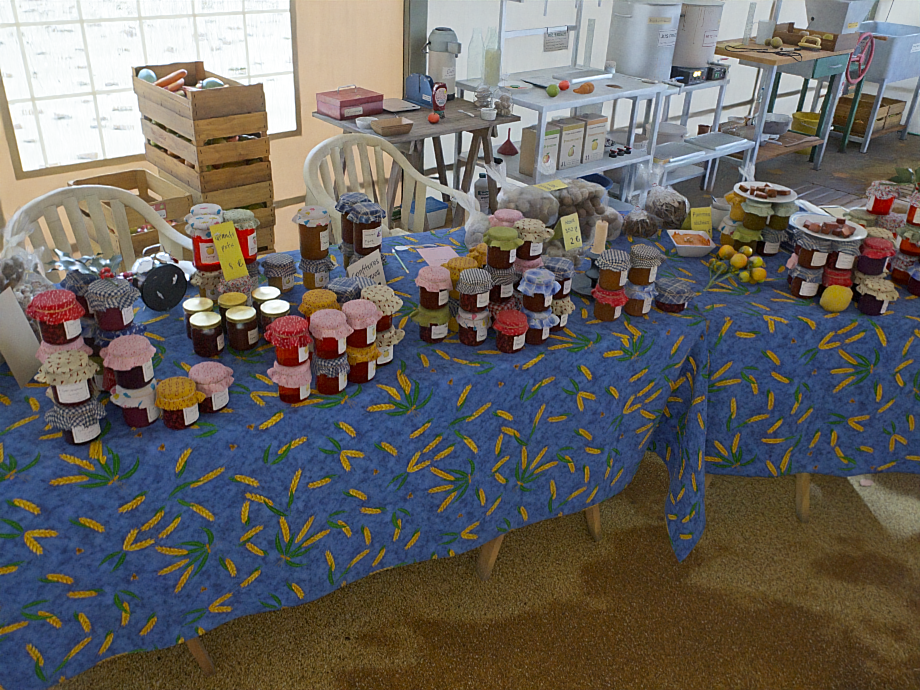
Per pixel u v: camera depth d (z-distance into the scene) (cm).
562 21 475.7
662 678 205.8
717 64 491.7
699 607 226.8
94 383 160.6
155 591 170.2
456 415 186.4
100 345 155.5
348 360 173.1
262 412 165.6
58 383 144.9
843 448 234.4
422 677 202.8
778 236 245.0
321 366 167.8
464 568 235.7
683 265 241.2
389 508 191.8
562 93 410.7
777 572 240.0
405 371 182.0
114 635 172.9
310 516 179.9
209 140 314.0
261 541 178.1
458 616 220.1
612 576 235.5
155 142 328.0
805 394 224.9
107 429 158.3
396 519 194.6
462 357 188.5
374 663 205.8
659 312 213.4
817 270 219.9
